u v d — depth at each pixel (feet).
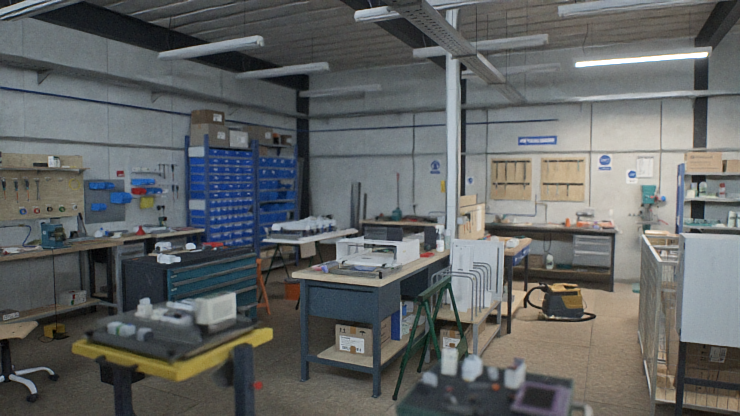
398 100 28.780
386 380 12.533
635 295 21.476
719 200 20.730
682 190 21.335
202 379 12.522
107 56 19.185
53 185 17.230
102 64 19.002
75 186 17.984
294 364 13.615
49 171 17.086
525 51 23.575
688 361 10.356
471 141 26.997
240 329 7.160
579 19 19.990
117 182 19.763
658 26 20.642
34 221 16.819
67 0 12.932
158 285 12.732
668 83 22.667
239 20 20.264
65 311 16.805
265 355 14.302
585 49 24.196
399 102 28.759
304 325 12.407
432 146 28.004
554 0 17.857
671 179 22.824
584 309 18.298
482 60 15.852
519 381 5.389
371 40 23.351
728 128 21.689
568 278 25.104
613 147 23.874
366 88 26.675
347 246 14.388
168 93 21.564
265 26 21.111
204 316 6.822
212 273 13.977
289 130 30.511
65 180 17.629
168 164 21.960
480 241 15.574
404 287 15.462
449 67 16.353
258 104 27.743
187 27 21.113
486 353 14.458
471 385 5.334
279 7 18.765
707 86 21.956
